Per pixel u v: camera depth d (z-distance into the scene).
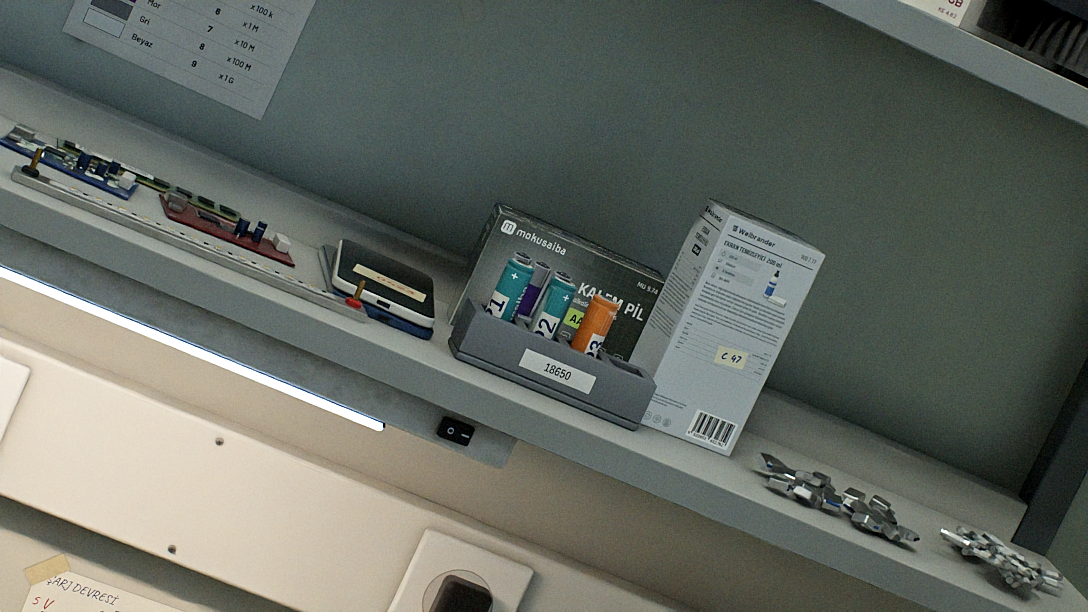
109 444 1.824
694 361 1.743
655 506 1.917
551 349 1.687
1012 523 1.939
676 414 1.750
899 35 1.616
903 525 1.817
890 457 1.915
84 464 1.825
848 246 1.931
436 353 1.670
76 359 1.831
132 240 1.590
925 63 1.907
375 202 1.880
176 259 1.595
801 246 1.740
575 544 1.916
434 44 1.860
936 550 1.784
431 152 1.877
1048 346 1.968
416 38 1.857
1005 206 1.939
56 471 1.824
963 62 1.625
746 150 1.905
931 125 1.918
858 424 1.963
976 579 1.750
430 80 1.865
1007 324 1.960
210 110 1.851
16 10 1.819
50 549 1.869
